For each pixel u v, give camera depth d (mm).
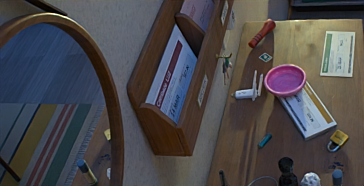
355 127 1269
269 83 1434
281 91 1403
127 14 846
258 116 1389
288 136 1310
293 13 2973
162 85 941
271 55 1553
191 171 1170
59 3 647
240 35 1663
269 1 2248
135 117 877
